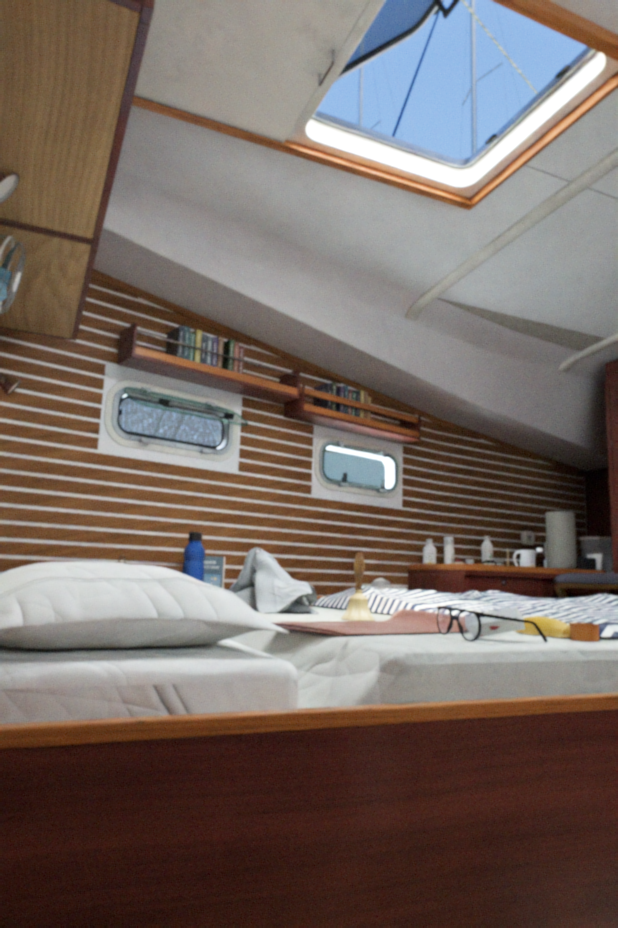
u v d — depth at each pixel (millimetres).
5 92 1021
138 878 692
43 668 725
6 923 638
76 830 675
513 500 3987
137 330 2451
